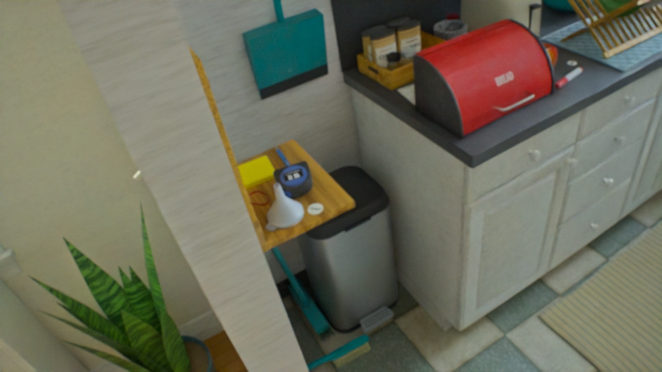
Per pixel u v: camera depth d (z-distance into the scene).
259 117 1.485
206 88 0.618
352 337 1.786
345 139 1.713
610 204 1.735
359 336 1.785
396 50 1.508
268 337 0.926
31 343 1.298
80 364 1.598
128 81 0.543
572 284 1.806
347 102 1.631
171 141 0.611
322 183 0.929
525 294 1.810
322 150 1.685
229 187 0.695
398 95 1.370
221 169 0.672
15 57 1.049
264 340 0.925
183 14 1.205
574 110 1.219
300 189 0.884
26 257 1.317
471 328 1.734
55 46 1.085
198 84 0.589
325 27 1.437
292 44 1.349
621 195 1.750
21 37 1.035
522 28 1.234
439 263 1.531
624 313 1.658
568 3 1.604
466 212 1.247
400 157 1.458
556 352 1.597
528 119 1.176
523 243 1.506
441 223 1.400
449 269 1.483
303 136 1.611
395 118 1.378
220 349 1.829
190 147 0.629
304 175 0.890
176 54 0.556
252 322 0.878
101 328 1.248
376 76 1.444
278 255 1.581
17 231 1.264
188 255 0.721
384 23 1.528
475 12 1.494
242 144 1.505
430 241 1.522
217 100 1.382
